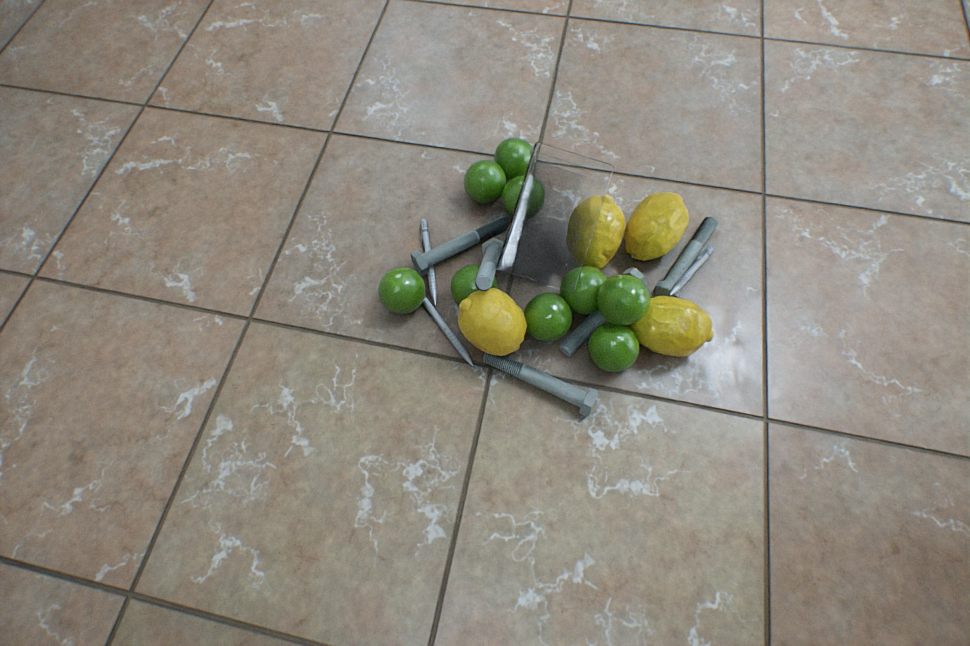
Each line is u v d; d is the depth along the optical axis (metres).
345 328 0.703
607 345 0.618
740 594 0.554
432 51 0.923
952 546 0.566
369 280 0.732
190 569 0.585
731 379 0.653
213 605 0.569
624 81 0.874
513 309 0.621
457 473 0.618
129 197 0.811
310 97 0.887
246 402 0.665
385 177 0.808
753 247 0.731
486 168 0.730
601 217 0.663
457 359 0.680
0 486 0.632
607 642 0.541
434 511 0.601
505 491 0.607
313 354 0.689
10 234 0.790
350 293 0.725
